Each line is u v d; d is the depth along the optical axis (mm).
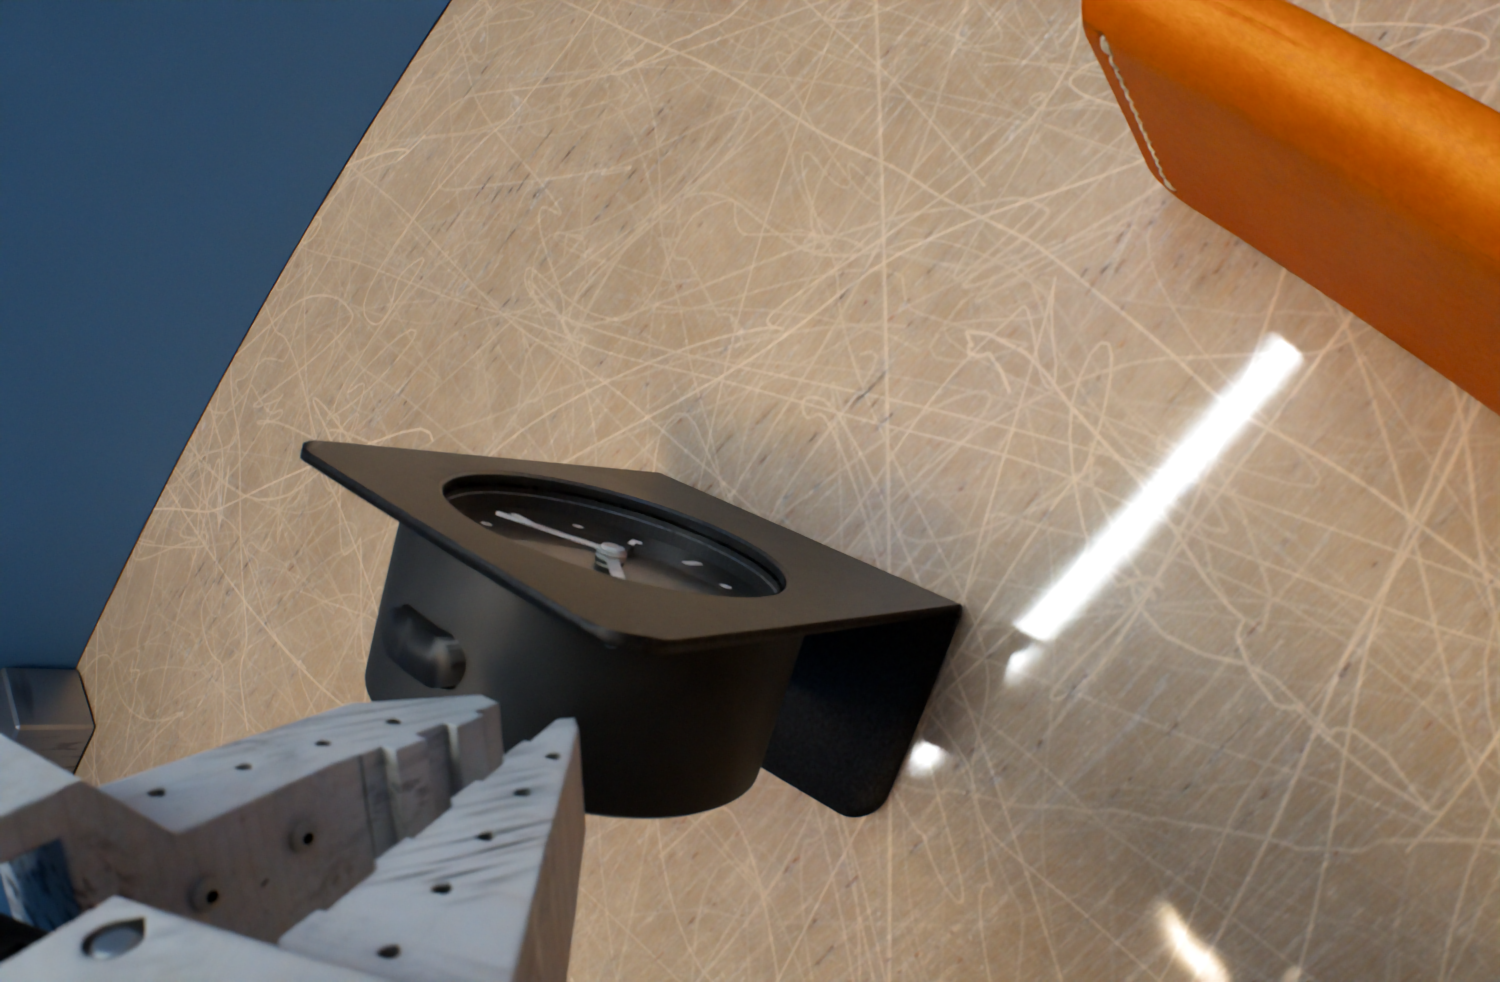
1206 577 181
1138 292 195
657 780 150
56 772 76
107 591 406
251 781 98
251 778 98
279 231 353
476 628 143
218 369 374
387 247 330
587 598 131
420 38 338
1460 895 150
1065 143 208
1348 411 171
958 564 208
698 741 152
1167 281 193
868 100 236
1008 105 216
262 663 335
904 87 231
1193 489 185
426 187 323
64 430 345
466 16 329
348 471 155
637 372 261
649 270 265
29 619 387
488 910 79
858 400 226
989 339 211
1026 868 190
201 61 294
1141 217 197
